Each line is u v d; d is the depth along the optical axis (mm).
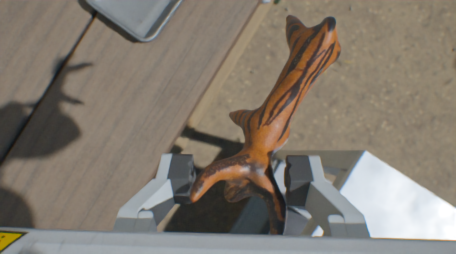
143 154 479
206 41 487
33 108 487
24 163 478
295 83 157
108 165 478
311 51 150
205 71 485
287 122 164
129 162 478
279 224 143
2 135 481
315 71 154
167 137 480
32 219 474
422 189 455
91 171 478
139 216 126
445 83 1308
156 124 481
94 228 473
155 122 481
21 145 480
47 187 477
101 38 488
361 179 456
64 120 482
